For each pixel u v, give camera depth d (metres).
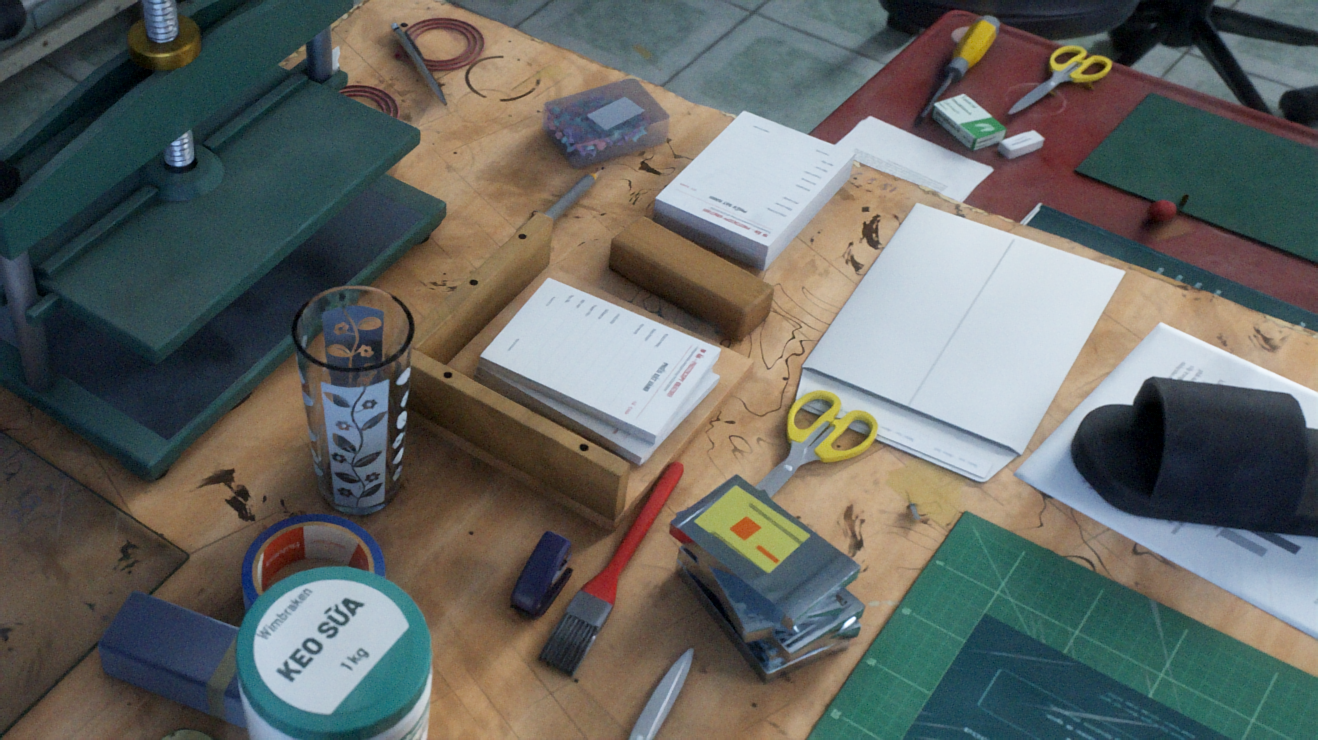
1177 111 1.867
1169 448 1.125
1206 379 1.246
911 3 2.238
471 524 1.178
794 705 1.062
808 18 2.902
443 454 1.226
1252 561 1.129
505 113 1.521
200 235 1.226
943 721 1.047
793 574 1.057
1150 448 1.173
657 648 1.096
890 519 1.165
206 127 1.321
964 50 1.931
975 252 1.349
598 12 2.951
